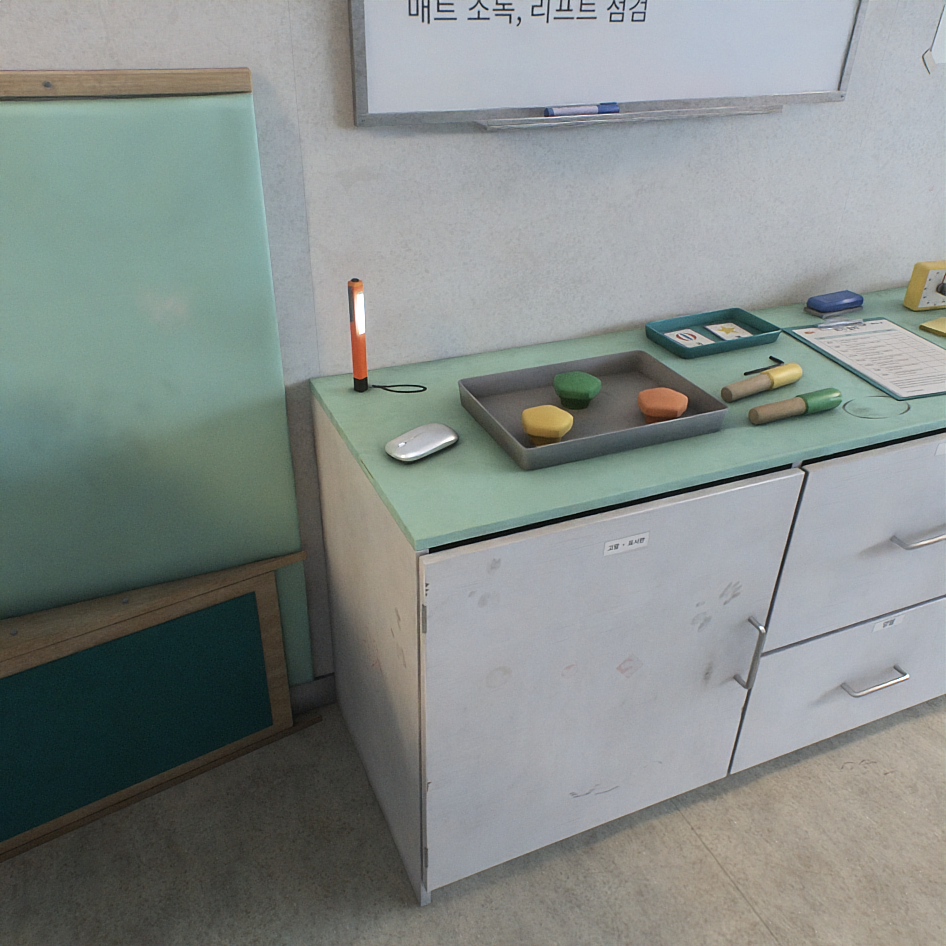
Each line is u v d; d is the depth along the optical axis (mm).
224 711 1624
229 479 1427
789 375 1435
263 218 1248
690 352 1532
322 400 1371
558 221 1484
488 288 1493
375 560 1263
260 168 1245
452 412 1345
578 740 1368
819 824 1614
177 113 1136
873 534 1414
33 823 1502
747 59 1464
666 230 1584
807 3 1458
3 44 1059
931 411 1390
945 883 1524
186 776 1651
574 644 1247
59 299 1186
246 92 1175
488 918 1441
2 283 1147
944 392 1444
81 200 1137
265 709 1680
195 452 1380
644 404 1293
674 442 1282
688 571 1269
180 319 1268
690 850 1559
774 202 1653
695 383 1458
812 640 1504
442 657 1147
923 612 1607
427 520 1090
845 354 1567
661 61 1402
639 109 1424
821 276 1799
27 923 1419
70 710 1437
